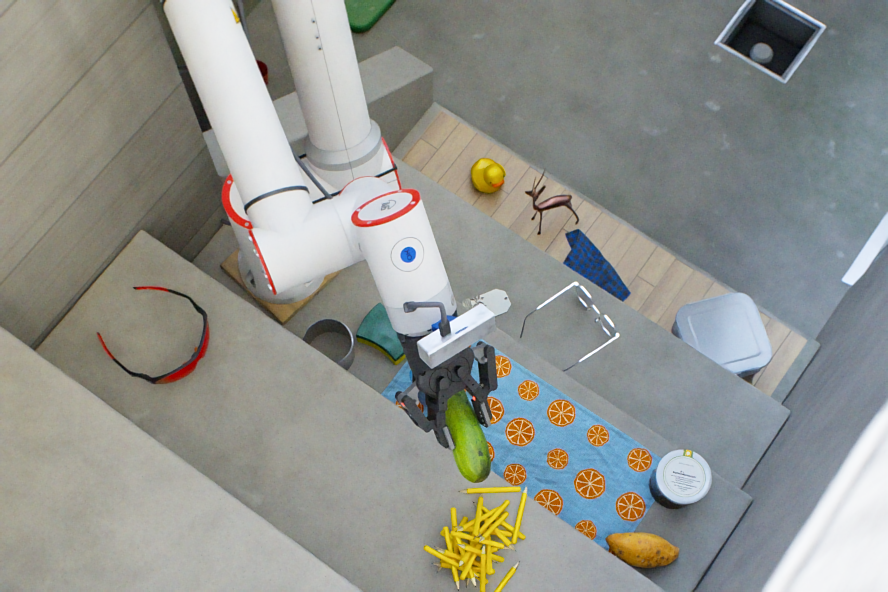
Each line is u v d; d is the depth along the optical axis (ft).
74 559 3.561
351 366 4.995
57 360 4.385
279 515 4.200
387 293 3.358
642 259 6.414
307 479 4.238
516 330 5.670
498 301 5.704
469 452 3.782
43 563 3.558
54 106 3.592
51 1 3.279
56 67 3.482
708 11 7.581
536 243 6.449
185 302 4.449
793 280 7.015
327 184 4.453
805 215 7.141
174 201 4.682
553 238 6.457
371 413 4.310
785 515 3.900
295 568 3.545
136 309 4.443
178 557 3.559
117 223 4.386
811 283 7.007
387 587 4.119
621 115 7.361
